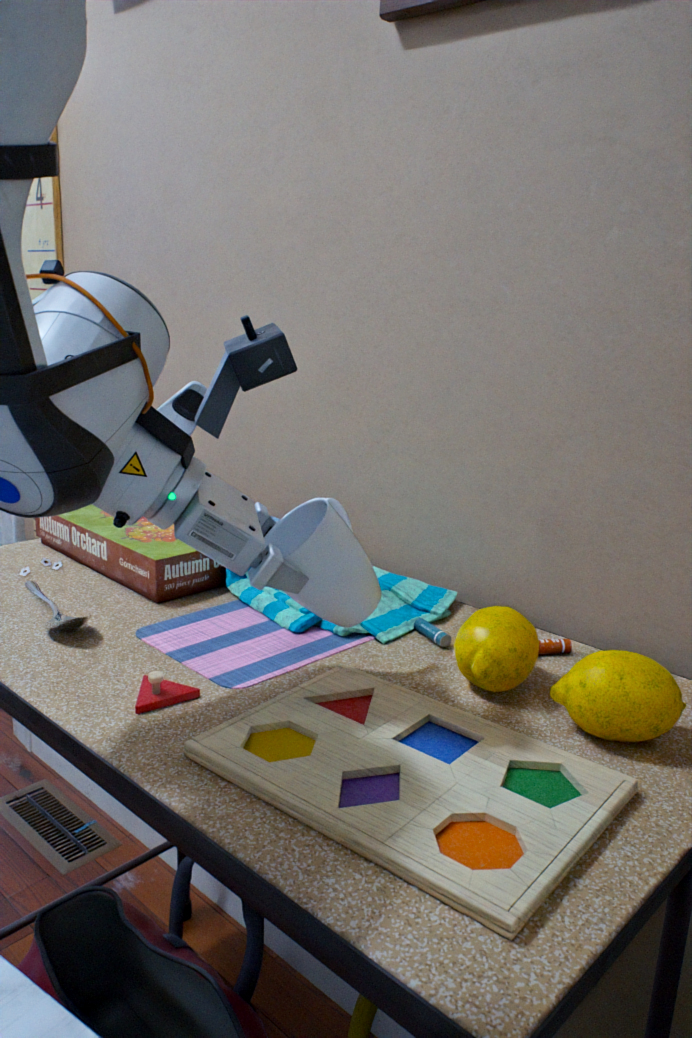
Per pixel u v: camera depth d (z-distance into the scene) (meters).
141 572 0.928
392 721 0.665
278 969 1.334
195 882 1.507
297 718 0.663
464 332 0.933
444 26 0.887
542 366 0.873
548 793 0.587
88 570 1.020
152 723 0.669
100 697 0.708
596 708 0.645
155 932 1.198
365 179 0.995
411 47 0.920
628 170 0.778
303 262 1.089
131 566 0.942
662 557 0.817
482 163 0.883
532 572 0.923
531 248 0.860
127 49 1.272
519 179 0.856
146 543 0.957
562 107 0.812
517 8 0.827
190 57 1.176
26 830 1.640
